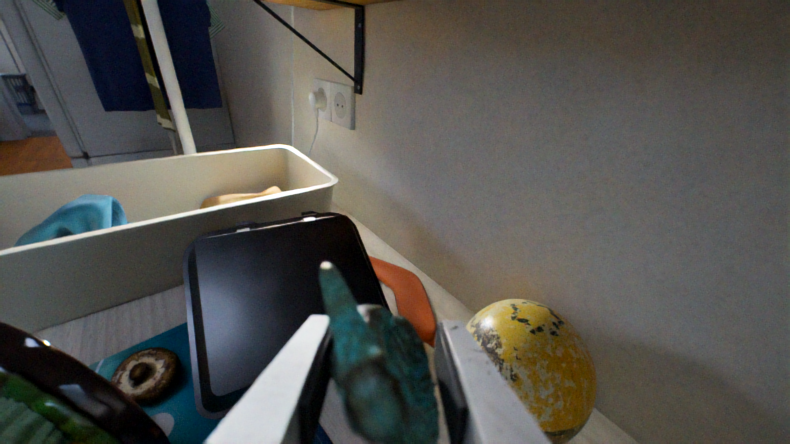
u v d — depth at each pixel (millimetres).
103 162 1254
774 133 190
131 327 386
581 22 257
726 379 242
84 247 352
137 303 422
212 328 274
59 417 157
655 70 228
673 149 232
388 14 438
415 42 412
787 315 206
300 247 349
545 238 338
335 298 55
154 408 302
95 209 429
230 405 269
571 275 325
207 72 966
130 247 384
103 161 1253
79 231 419
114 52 812
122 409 177
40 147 3148
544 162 316
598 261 299
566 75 277
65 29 1031
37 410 153
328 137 698
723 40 197
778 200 196
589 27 253
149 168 573
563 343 236
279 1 501
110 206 450
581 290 321
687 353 259
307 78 703
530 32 292
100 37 784
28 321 354
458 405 62
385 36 456
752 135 198
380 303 341
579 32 260
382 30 457
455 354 75
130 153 1302
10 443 137
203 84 974
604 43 248
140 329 384
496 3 310
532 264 360
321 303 320
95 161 1237
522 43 301
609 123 261
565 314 343
